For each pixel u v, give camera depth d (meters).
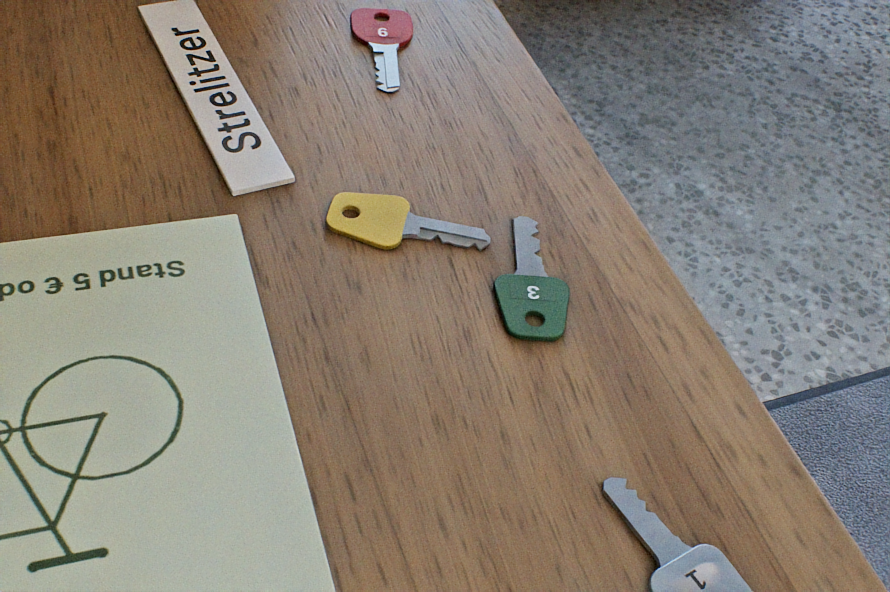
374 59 0.394
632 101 1.828
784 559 0.275
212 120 0.358
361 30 0.403
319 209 0.339
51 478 0.262
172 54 0.379
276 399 0.286
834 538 0.281
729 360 0.318
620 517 0.277
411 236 0.335
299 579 0.253
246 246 0.324
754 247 1.619
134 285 0.307
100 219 0.324
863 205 1.719
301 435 0.281
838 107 1.893
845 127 1.856
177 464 0.269
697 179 1.711
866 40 2.056
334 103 0.376
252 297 0.309
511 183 0.359
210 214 0.332
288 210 0.337
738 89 1.892
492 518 0.272
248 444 0.276
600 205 0.357
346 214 0.339
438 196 0.350
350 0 0.420
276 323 0.306
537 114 0.386
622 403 0.302
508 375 0.304
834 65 1.983
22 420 0.272
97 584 0.245
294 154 0.355
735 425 0.302
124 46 0.382
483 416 0.293
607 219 0.353
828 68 1.974
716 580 0.265
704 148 1.766
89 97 0.361
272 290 0.314
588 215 0.353
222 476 0.268
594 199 0.359
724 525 0.279
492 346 0.310
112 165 0.341
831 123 1.859
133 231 0.321
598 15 1.995
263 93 0.374
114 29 0.388
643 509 0.278
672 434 0.297
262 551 0.256
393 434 0.285
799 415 1.401
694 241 1.611
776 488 0.289
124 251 0.315
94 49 0.379
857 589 0.272
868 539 1.285
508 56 0.408
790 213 1.683
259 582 0.251
